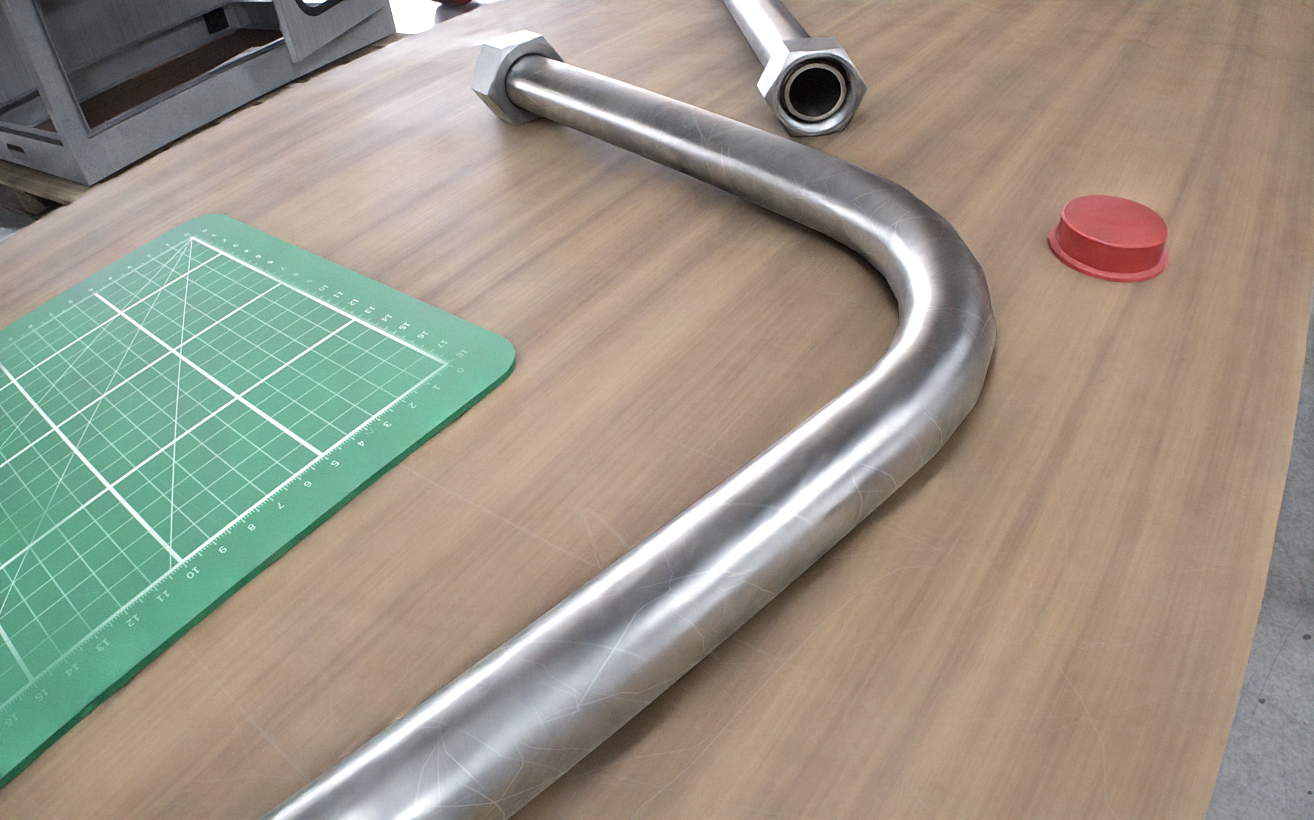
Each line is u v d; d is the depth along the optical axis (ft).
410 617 0.662
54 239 1.257
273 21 9.535
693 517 0.603
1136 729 0.542
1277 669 2.951
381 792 0.455
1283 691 2.878
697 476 0.756
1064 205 1.069
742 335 0.904
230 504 0.757
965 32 1.606
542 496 0.752
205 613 0.669
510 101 1.346
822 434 0.652
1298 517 3.485
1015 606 0.628
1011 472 0.730
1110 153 1.178
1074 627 0.609
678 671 0.557
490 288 1.010
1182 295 0.907
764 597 0.596
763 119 1.322
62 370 0.950
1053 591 0.634
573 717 0.507
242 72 7.253
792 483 0.618
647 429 0.806
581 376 0.872
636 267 1.019
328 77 1.691
